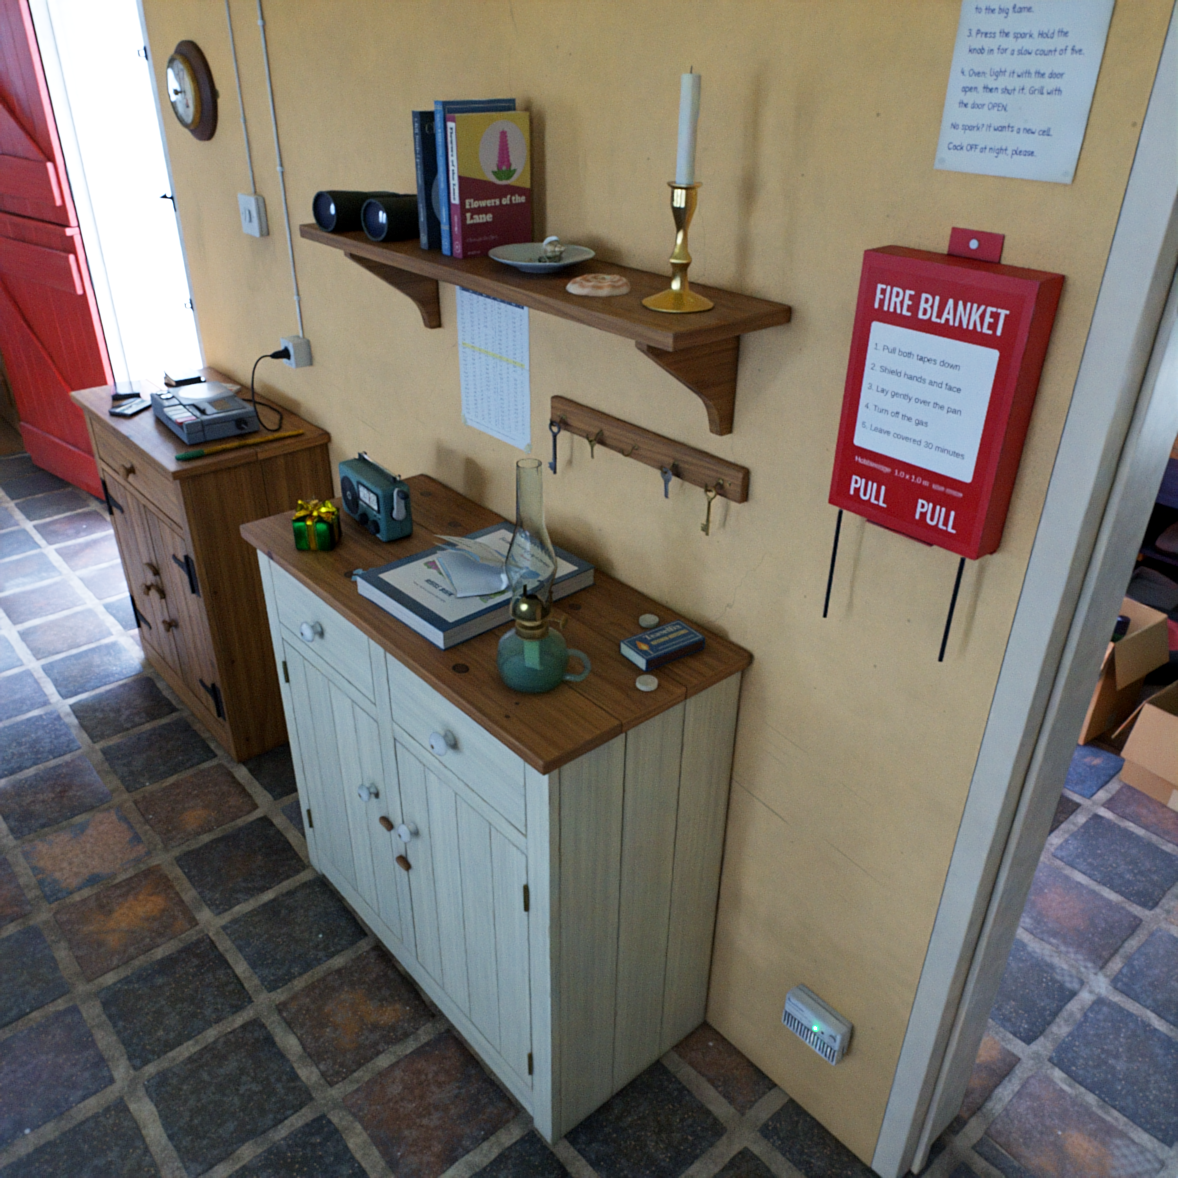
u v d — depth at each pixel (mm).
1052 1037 1894
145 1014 1913
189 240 2638
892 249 1080
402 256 1483
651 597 1630
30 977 1984
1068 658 1154
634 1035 1740
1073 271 969
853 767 1405
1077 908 2172
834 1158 1683
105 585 3375
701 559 1509
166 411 2318
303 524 1730
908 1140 1583
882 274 1069
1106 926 2129
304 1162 1667
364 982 1983
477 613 1507
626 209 1396
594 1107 1745
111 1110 1743
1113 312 954
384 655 1573
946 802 1298
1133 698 2750
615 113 1355
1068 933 2111
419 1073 1811
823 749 1439
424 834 1684
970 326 1012
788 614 1407
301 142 2026
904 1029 1497
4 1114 1734
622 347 1493
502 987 1638
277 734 2613
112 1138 1699
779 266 1230
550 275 1366
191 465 2169
